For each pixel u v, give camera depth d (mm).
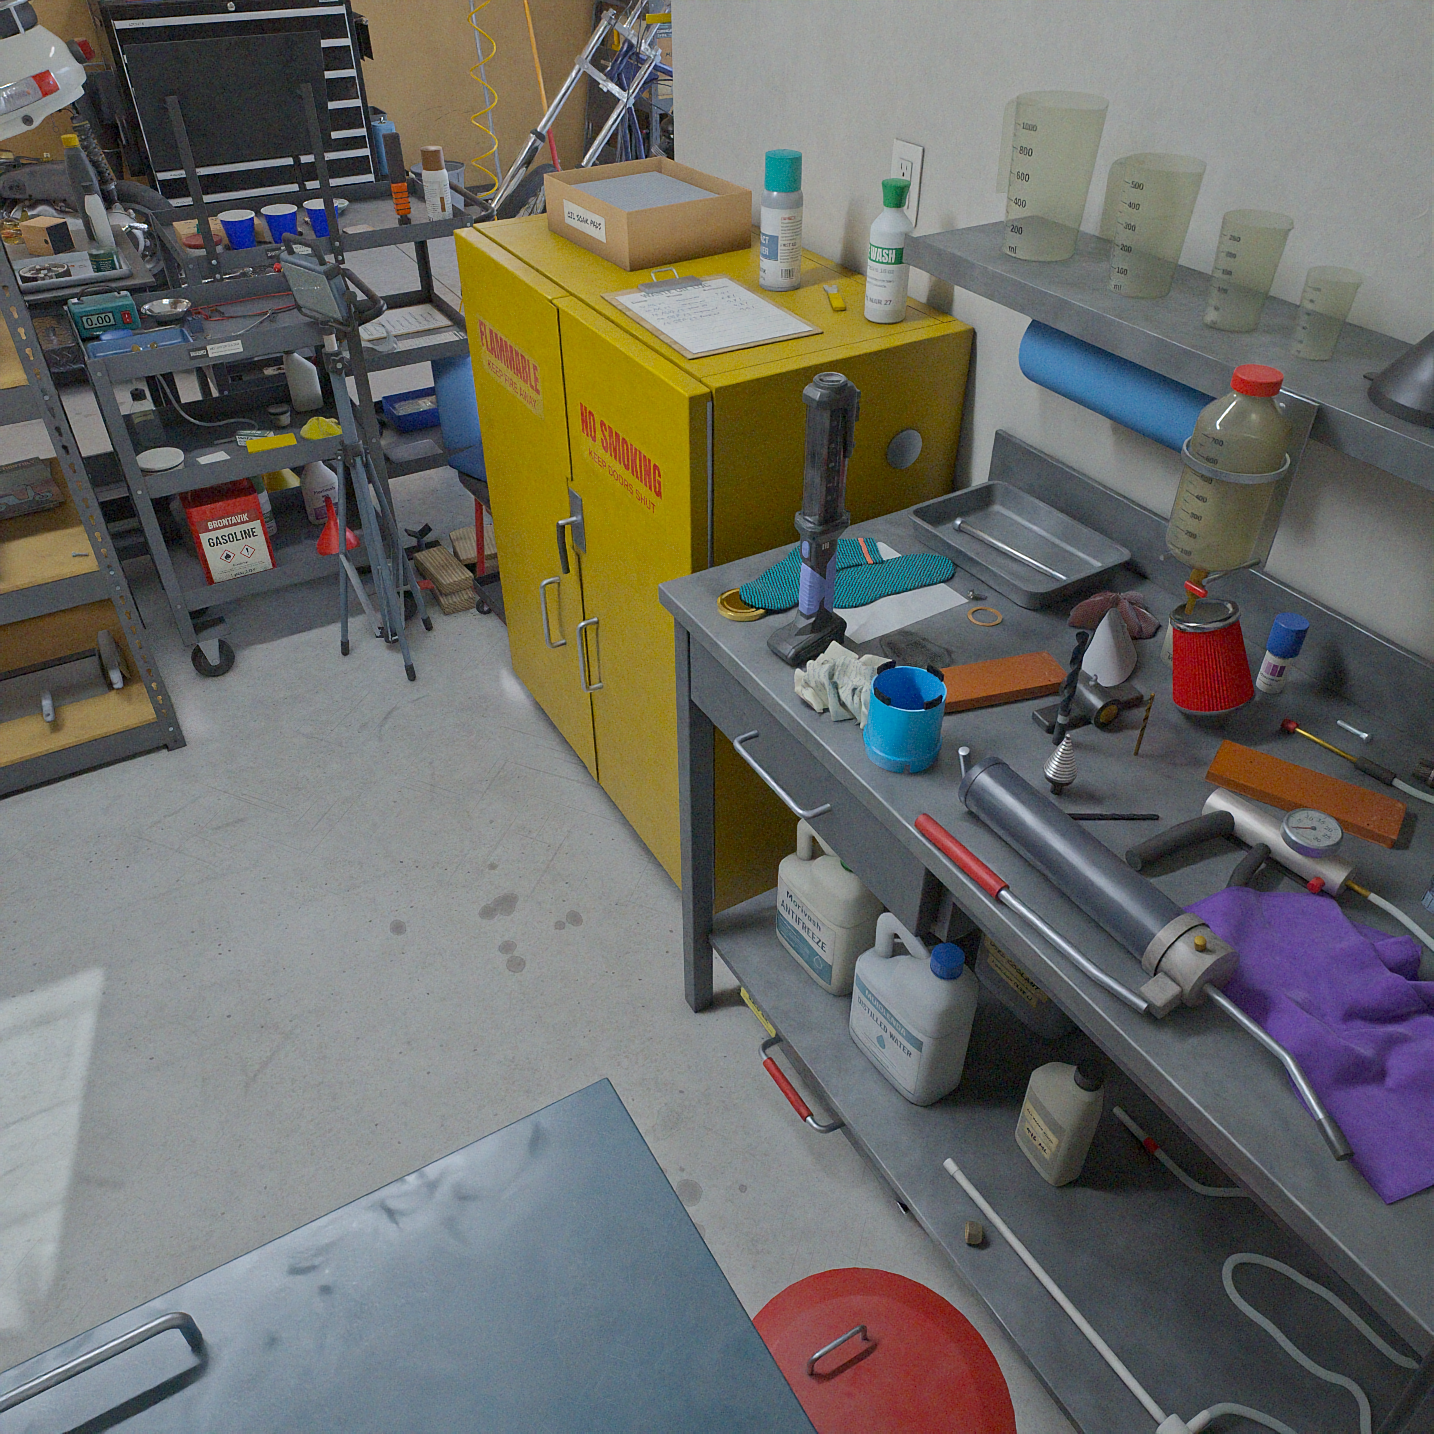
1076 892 1076
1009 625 1491
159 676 2576
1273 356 1156
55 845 2441
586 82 6369
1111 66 1394
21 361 2114
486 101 6025
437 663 2964
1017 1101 1733
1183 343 1184
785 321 1734
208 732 2741
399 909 2300
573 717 2453
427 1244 832
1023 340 1437
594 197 1948
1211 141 1312
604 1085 936
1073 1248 1555
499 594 3092
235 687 2882
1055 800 1227
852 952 1822
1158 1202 1607
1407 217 1154
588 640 2209
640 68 4681
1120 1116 1701
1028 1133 1634
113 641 2763
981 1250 1553
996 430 1749
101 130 5087
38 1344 1647
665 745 2025
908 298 1833
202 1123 1924
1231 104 1277
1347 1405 1403
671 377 1585
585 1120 911
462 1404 749
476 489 2814
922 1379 1219
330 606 3176
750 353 1645
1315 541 1357
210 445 2785
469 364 3356
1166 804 1222
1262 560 1152
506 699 2844
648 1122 1927
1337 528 1327
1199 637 1260
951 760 1278
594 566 2052
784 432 1653
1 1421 740
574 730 2477
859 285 1883
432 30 5846
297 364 2871
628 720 2153
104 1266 1735
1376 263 1195
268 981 2158
